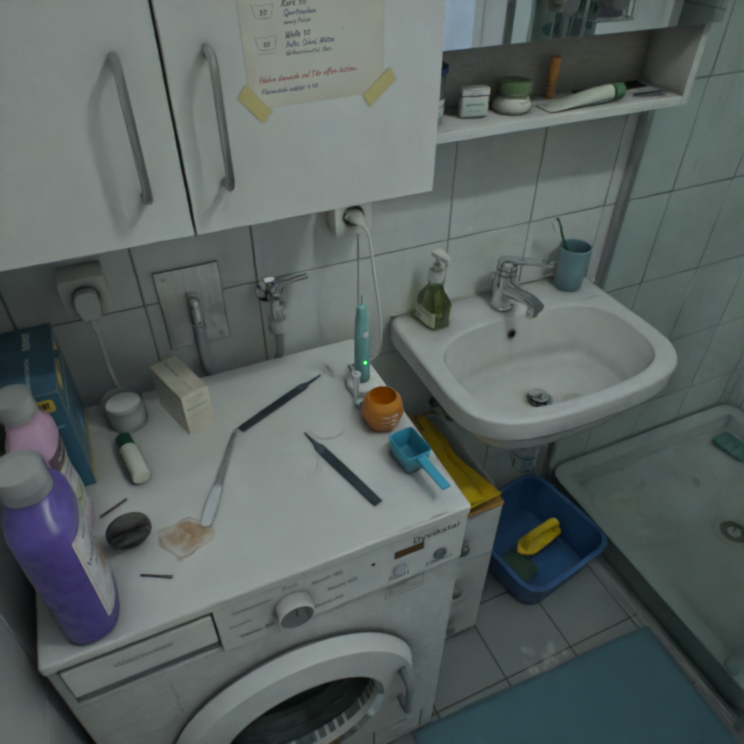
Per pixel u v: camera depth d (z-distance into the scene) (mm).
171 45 557
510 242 1313
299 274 1094
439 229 1213
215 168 639
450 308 1230
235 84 599
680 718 1464
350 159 696
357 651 989
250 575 820
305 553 847
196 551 849
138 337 1080
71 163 581
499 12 849
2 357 875
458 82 1030
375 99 665
